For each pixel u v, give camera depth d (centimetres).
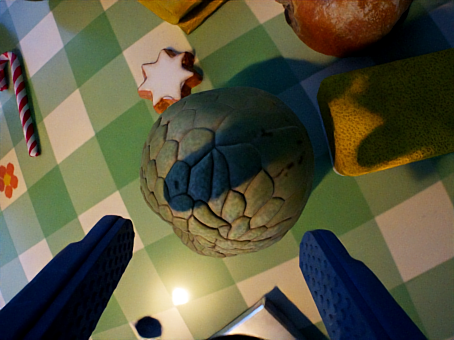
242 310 20.0
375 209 17.7
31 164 25.4
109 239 7.2
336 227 18.4
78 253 6.2
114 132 22.6
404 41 17.0
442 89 13.6
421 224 16.9
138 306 22.2
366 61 17.7
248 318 18.2
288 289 19.1
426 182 16.8
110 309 23.0
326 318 6.8
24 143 25.7
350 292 5.9
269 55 19.4
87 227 23.4
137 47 22.2
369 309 5.3
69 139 24.0
